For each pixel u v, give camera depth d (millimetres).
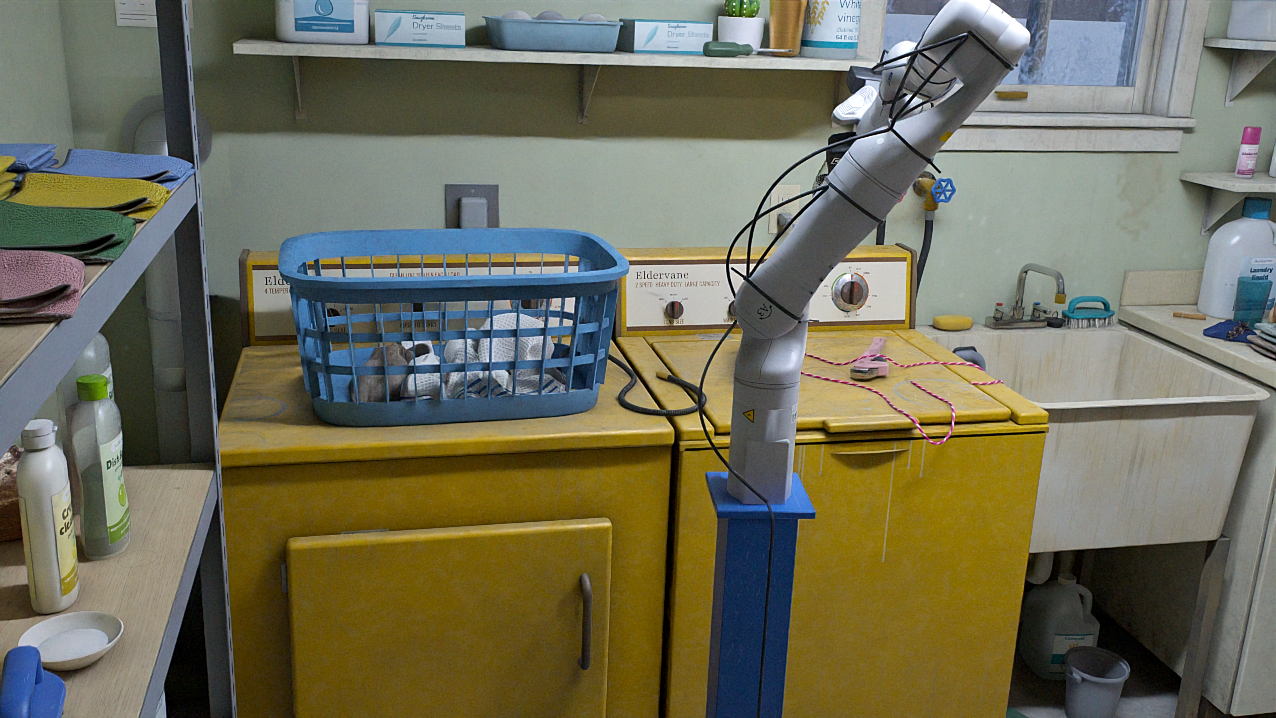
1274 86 2910
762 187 2688
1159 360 2771
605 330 1990
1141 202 2922
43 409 2070
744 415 1617
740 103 2619
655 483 1980
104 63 2311
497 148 2528
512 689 1992
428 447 1858
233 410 1952
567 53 2263
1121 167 2881
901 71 1707
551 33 2281
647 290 2463
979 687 2243
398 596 1895
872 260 2570
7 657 1045
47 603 1266
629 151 2595
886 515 2084
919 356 2396
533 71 2498
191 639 2564
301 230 2486
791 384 1602
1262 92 2907
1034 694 2885
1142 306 2982
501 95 2497
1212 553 2578
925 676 2207
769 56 2458
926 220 2746
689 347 2394
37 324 843
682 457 1961
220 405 2555
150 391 2513
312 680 1904
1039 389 2891
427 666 1943
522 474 1921
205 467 1663
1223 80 2874
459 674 1961
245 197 2442
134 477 1621
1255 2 2695
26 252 943
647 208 2642
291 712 1952
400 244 2148
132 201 1192
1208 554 2590
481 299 1857
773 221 2714
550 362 1933
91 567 1374
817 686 2158
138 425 2529
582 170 2583
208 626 1757
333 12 2212
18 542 1427
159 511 1522
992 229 2851
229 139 2402
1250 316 2897
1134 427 2402
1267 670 2647
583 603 1933
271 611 1892
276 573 1875
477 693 1979
